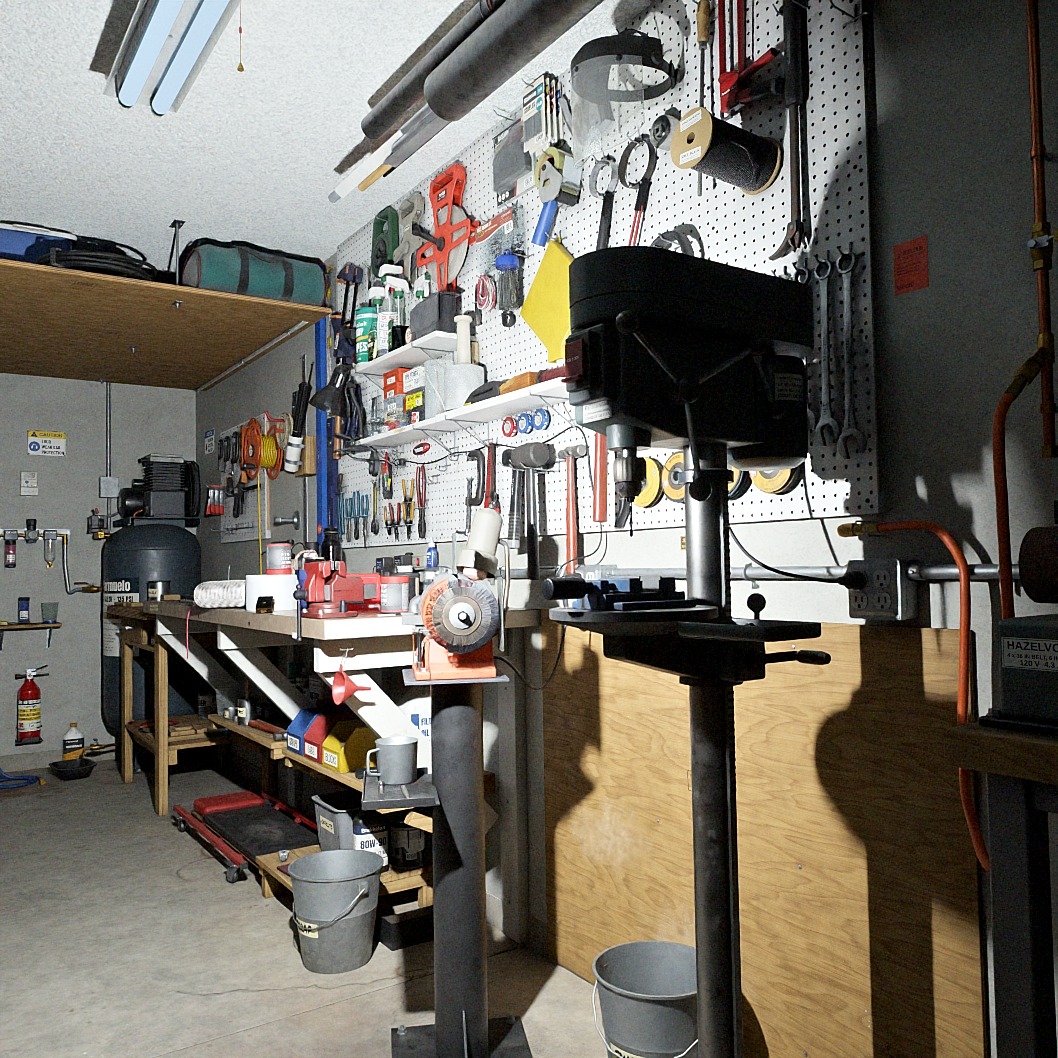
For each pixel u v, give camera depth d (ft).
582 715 7.687
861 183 5.431
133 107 8.392
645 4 6.976
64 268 10.021
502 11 5.803
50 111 8.417
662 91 6.843
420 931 8.518
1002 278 4.795
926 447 5.147
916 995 5.131
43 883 10.354
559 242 7.883
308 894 7.868
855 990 5.461
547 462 8.045
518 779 8.386
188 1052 6.661
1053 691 2.834
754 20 6.114
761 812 6.070
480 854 6.400
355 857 8.605
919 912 5.119
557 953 7.960
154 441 17.854
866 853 5.404
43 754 16.540
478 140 9.086
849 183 5.487
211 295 10.906
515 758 8.382
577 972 7.722
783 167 5.903
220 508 16.099
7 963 8.242
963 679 4.757
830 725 5.621
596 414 4.583
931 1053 5.054
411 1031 6.827
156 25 6.260
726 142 5.646
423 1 6.883
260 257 11.106
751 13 6.136
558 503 7.926
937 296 5.097
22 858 11.278
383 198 10.555
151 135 8.919
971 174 4.938
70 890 10.109
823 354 5.560
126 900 9.769
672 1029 5.625
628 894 7.183
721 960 4.771
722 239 6.343
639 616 4.229
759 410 4.961
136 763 16.056
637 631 4.378
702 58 6.362
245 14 7.017
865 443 5.309
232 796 12.654
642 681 7.062
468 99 6.480
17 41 7.309
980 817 4.875
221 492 16.187
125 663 15.240
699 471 4.428
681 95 6.690
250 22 7.124
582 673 7.690
